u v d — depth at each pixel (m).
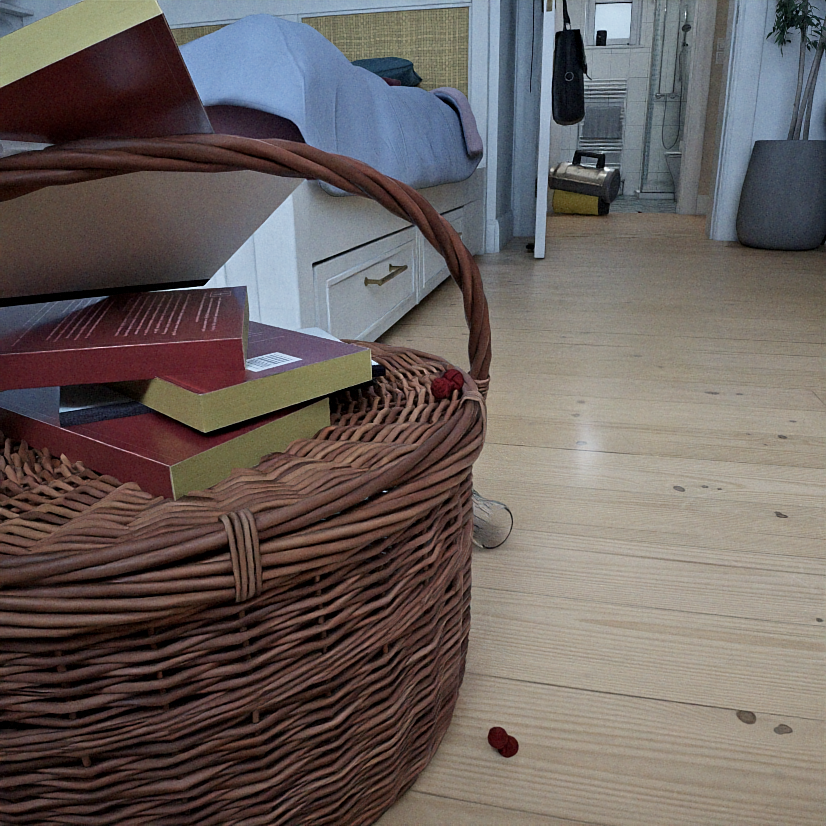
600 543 0.721
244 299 0.408
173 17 2.867
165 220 0.370
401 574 0.359
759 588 0.638
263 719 0.320
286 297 0.985
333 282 1.131
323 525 0.306
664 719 0.490
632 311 1.807
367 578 0.340
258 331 0.431
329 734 0.345
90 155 0.272
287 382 0.347
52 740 0.283
